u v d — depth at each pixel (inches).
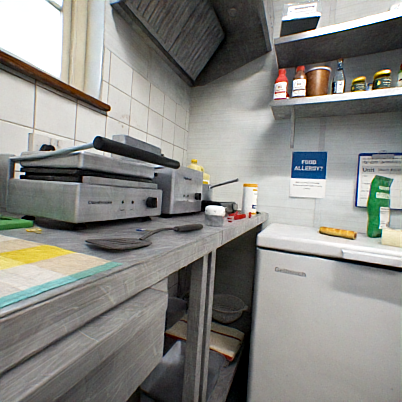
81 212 18.42
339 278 32.13
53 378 6.96
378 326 30.32
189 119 70.84
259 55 62.07
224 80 66.54
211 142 67.73
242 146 63.98
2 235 15.46
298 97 48.00
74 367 7.58
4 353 6.71
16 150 28.85
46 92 31.67
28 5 34.87
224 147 66.09
